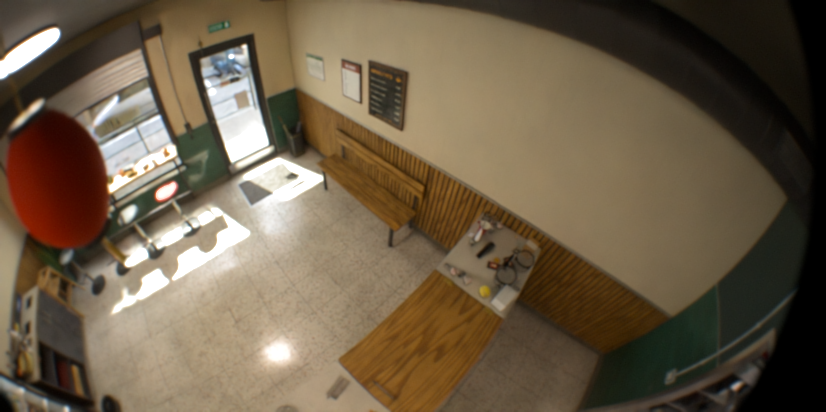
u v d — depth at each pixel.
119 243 2.406
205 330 1.846
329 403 0.946
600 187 1.230
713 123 0.468
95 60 1.470
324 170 3.299
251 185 3.657
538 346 1.759
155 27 1.937
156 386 1.132
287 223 3.130
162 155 2.592
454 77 1.810
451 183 2.301
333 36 2.658
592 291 1.438
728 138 0.382
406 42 1.988
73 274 1.578
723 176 0.438
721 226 0.445
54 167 0.207
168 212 3.059
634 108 0.902
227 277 2.412
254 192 3.538
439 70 1.882
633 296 1.102
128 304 1.754
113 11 1.116
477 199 2.134
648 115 0.839
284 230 3.037
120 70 1.817
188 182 3.192
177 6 2.058
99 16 0.974
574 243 1.505
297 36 3.237
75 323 1.041
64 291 1.320
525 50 1.314
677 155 0.727
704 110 0.301
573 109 1.226
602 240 1.298
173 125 2.704
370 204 2.846
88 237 0.305
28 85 0.750
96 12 0.802
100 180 0.346
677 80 0.349
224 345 1.769
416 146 2.458
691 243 0.668
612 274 1.263
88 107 1.611
